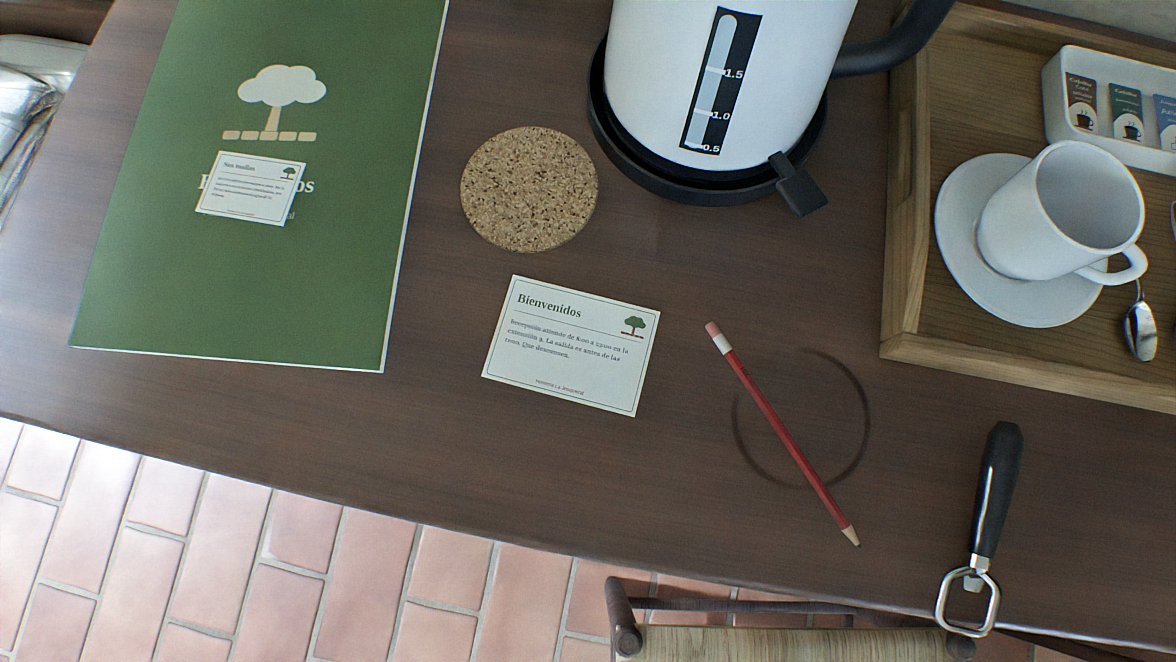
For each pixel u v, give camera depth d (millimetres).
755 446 385
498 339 403
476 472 381
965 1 481
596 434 387
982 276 395
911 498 376
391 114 440
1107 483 377
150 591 1060
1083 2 482
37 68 707
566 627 1052
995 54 456
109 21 478
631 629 633
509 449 385
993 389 394
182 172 429
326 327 397
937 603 355
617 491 378
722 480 379
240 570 1073
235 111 442
